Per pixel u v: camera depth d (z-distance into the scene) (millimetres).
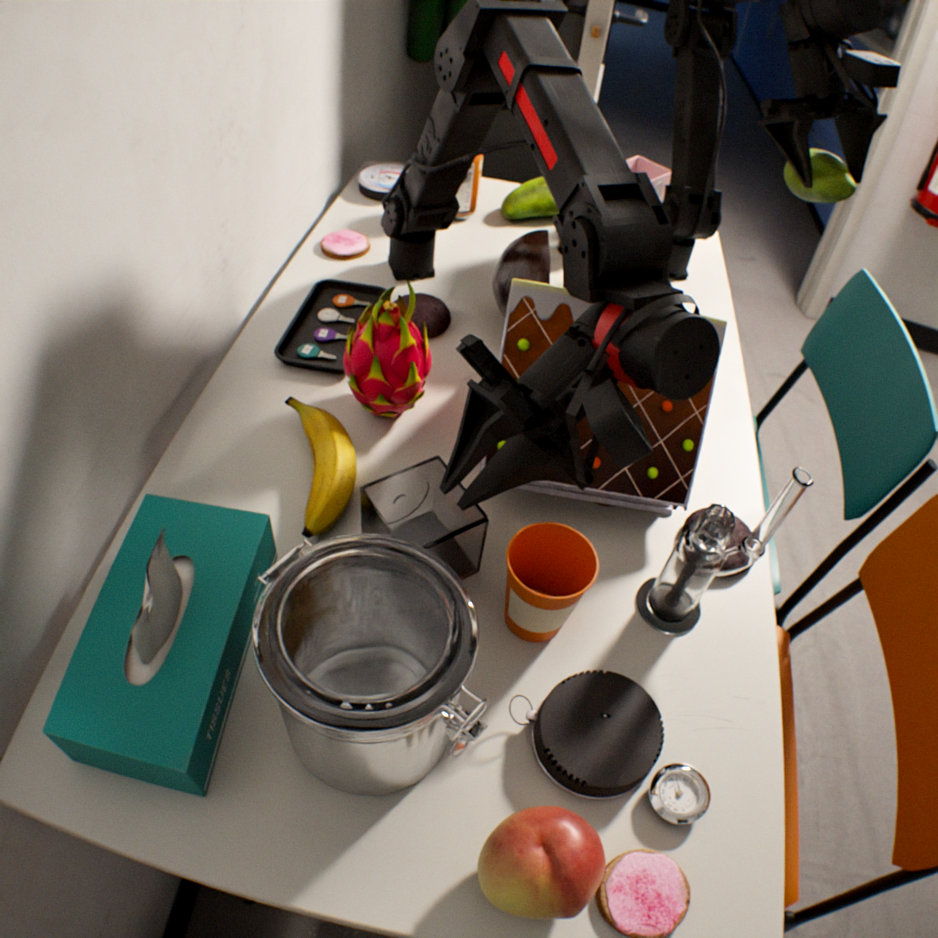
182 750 436
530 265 783
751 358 2146
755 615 627
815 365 1094
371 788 472
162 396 699
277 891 433
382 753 418
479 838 475
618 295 493
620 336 490
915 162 1860
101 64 446
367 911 431
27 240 429
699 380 488
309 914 430
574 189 502
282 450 704
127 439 644
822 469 1844
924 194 1819
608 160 501
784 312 2362
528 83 512
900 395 863
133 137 523
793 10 581
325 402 756
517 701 553
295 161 908
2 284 415
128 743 433
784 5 595
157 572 486
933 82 1658
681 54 841
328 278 912
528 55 513
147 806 458
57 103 413
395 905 436
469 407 546
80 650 473
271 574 442
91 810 448
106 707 447
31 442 489
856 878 1108
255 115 745
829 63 594
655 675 578
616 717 522
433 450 725
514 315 624
